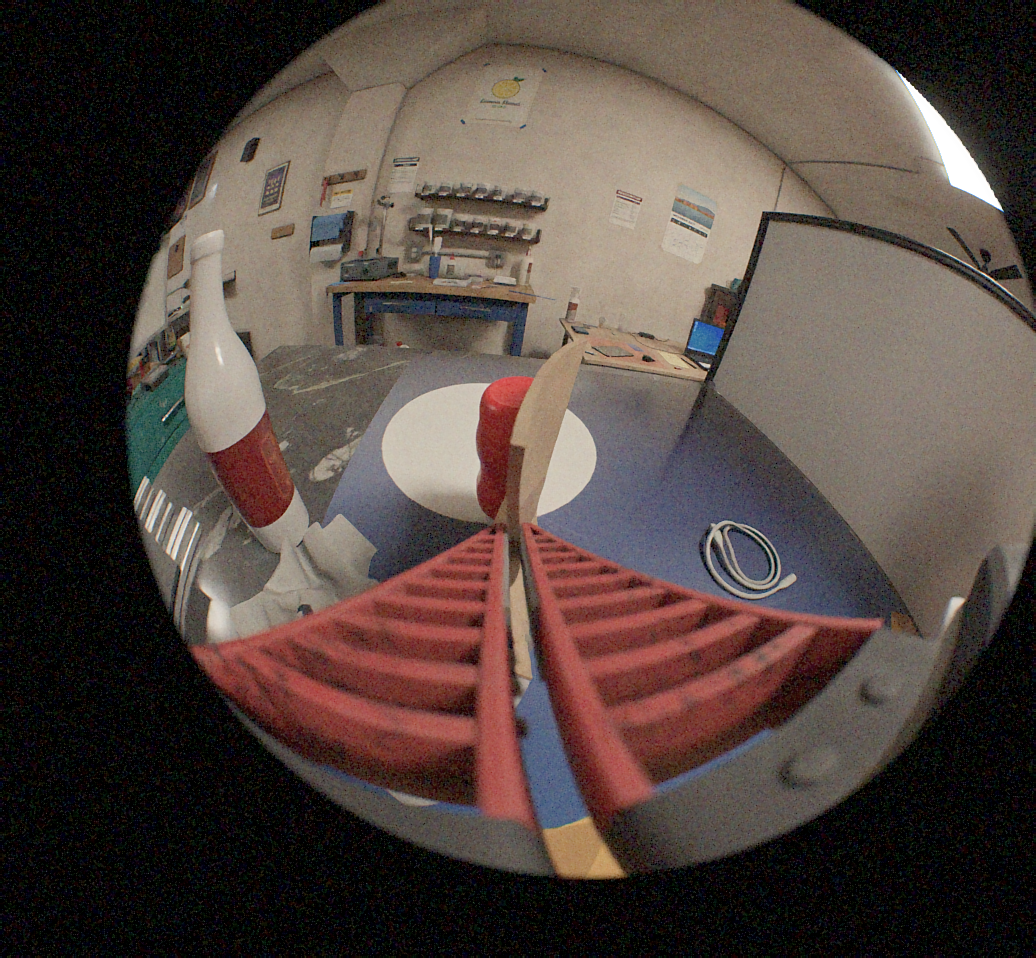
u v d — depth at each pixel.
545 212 1.666
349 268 1.138
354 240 1.239
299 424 0.280
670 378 0.808
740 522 0.352
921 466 0.249
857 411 0.401
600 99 1.177
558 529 0.288
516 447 0.070
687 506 0.362
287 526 0.144
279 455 0.144
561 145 1.383
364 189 1.061
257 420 0.111
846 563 0.295
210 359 0.059
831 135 0.771
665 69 0.896
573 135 1.348
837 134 0.712
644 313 2.287
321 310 1.395
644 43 0.632
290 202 0.870
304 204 0.959
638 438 0.482
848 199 1.455
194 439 0.125
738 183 1.719
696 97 1.161
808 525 0.368
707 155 1.548
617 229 1.844
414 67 0.530
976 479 0.119
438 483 0.294
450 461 0.328
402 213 1.373
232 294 0.934
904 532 0.257
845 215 1.791
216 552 0.076
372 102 0.627
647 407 0.596
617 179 1.611
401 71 0.513
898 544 0.263
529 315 2.077
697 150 1.517
